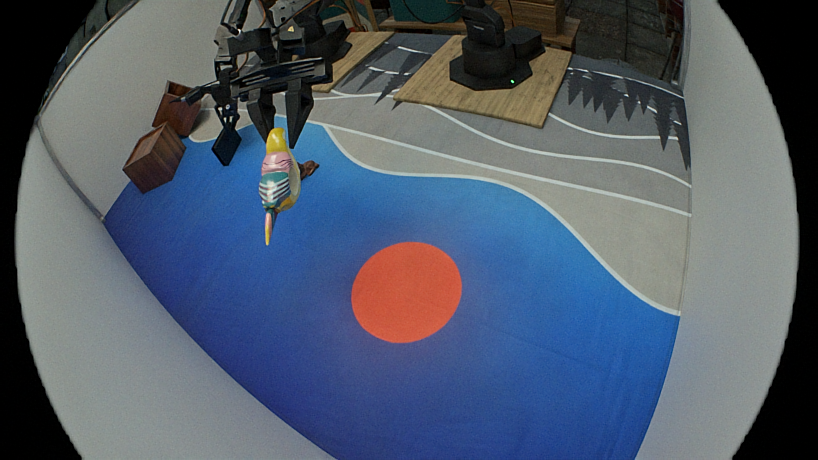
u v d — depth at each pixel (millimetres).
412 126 778
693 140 557
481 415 433
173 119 979
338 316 561
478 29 737
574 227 555
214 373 467
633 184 572
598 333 453
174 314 637
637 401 382
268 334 568
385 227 638
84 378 129
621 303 466
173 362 350
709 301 321
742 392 149
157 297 676
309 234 668
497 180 643
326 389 497
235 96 457
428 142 737
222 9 1078
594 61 807
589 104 711
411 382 479
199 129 1056
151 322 438
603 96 719
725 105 336
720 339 250
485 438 414
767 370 111
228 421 302
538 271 529
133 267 757
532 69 805
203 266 690
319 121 874
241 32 337
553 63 807
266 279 633
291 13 427
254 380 525
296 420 476
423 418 447
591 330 458
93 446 78
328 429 461
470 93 789
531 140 681
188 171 920
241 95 458
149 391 214
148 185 917
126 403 160
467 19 739
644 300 457
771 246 171
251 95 450
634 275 483
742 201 268
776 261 153
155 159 847
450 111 782
